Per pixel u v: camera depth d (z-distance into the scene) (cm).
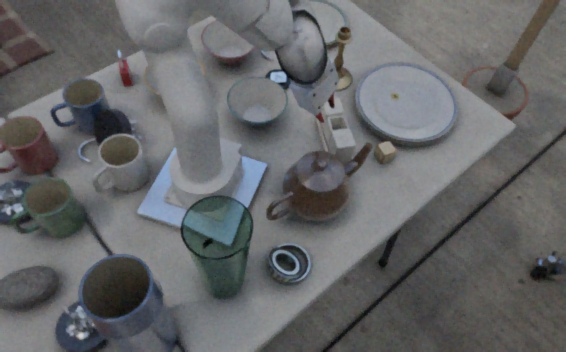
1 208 96.1
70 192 91.3
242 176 104.5
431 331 166.6
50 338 86.9
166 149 109.1
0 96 206.4
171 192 101.3
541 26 155.8
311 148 111.9
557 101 225.4
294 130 114.3
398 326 166.7
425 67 127.7
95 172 95.4
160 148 109.1
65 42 224.8
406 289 173.7
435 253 181.8
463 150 114.3
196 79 81.7
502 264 181.3
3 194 95.0
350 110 118.5
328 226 101.7
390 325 166.7
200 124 79.6
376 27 134.5
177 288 92.8
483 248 184.2
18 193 95.6
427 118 116.5
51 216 89.3
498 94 180.3
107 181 103.9
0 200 96.7
